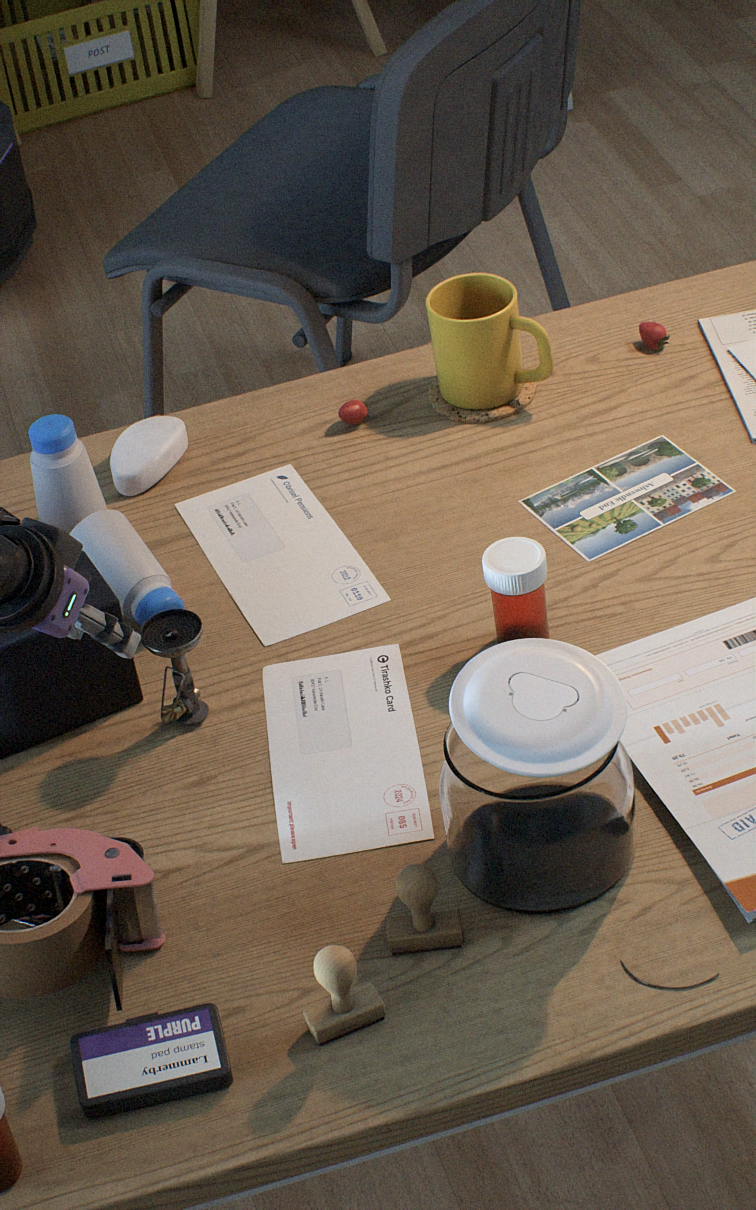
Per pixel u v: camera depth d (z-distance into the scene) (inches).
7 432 137.36
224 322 143.67
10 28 162.55
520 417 80.39
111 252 115.28
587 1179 90.48
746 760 65.37
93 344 143.74
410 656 71.32
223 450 81.18
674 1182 89.76
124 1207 56.74
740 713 66.89
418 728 68.74
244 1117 58.18
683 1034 58.67
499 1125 93.21
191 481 79.99
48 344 144.48
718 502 75.26
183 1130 58.09
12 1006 62.13
